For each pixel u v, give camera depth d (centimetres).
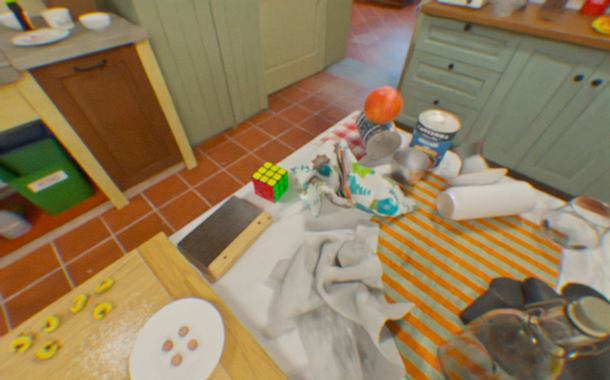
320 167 57.7
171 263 44.3
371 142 62.0
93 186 162.9
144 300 40.1
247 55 192.3
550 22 133.1
